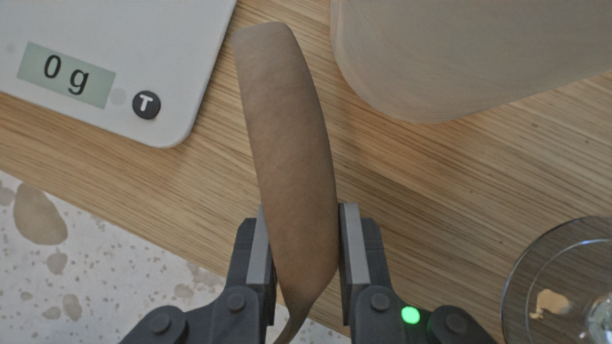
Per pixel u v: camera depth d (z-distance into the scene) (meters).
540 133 0.234
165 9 0.224
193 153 0.244
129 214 0.247
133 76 0.226
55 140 0.248
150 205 0.246
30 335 0.250
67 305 0.249
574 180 0.234
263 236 0.118
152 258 0.245
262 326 0.102
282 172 0.094
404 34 0.113
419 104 0.175
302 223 0.101
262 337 0.103
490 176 0.236
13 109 0.248
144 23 0.225
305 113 0.101
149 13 0.225
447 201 0.238
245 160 0.243
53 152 0.248
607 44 0.075
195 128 0.243
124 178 0.246
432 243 0.239
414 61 0.125
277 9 0.239
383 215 0.240
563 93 0.233
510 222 0.236
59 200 0.247
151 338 0.089
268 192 0.095
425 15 0.095
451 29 0.092
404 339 0.089
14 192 0.248
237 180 0.243
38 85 0.228
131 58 0.226
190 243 0.245
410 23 0.104
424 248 0.239
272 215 0.097
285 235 0.100
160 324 0.091
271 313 0.112
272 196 0.095
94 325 0.248
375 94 0.201
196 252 0.245
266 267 0.108
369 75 0.177
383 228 0.240
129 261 0.246
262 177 0.094
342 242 0.118
